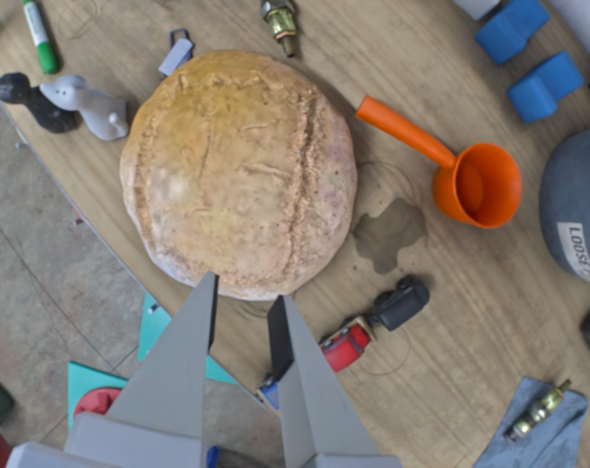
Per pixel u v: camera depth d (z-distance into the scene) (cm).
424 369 36.1
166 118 24.6
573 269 32.5
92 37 31.3
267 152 24.2
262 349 35.1
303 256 26.9
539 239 35.3
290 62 32.6
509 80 33.4
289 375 9.3
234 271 26.3
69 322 122.4
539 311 36.1
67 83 22.0
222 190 24.3
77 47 31.4
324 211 26.5
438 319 35.6
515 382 36.9
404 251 34.7
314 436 7.0
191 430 5.9
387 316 30.7
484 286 35.5
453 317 35.6
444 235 34.8
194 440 5.5
